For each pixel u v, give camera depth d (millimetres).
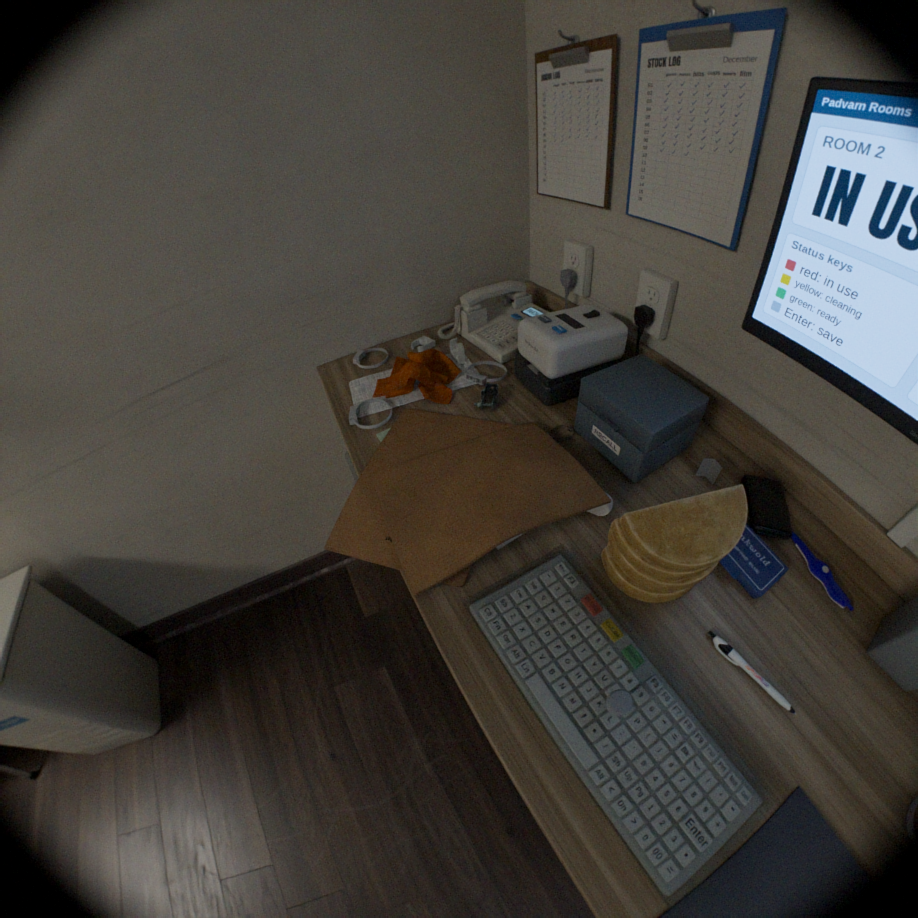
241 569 1122
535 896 592
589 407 559
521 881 622
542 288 910
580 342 597
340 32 416
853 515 390
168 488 819
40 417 542
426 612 429
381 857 676
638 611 403
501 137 669
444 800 783
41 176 334
